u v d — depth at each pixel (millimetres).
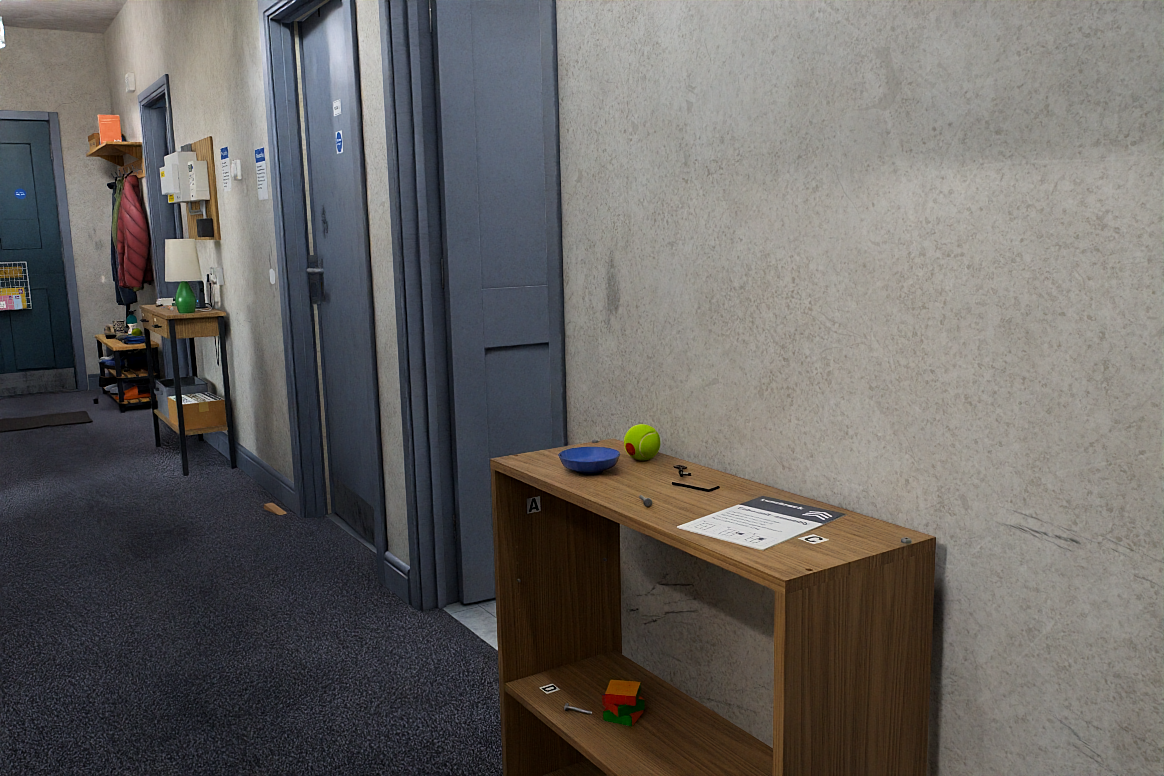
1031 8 1160
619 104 1883
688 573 1863
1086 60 1112
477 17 2859
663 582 1936
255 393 4586
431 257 2924
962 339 1292
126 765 2219
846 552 1273
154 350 6633
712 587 1805
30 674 2699
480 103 2900
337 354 3843
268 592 3256
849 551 1277
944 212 1293
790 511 1450
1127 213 1092
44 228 7297
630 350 1944
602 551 1978
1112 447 1137
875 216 1391
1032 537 1237
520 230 3019
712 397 1744
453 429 3011
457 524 3067
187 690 2576
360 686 2573
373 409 3191
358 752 2250
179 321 4753
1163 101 1047
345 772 2171
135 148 6463
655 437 1766
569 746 1999
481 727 2350
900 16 1318
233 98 4327
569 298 2117
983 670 1322
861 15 1372
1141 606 1128
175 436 5784
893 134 1349
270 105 3805
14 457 5332
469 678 2607
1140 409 1104
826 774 1269
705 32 1652
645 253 1865
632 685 1750
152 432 5915
